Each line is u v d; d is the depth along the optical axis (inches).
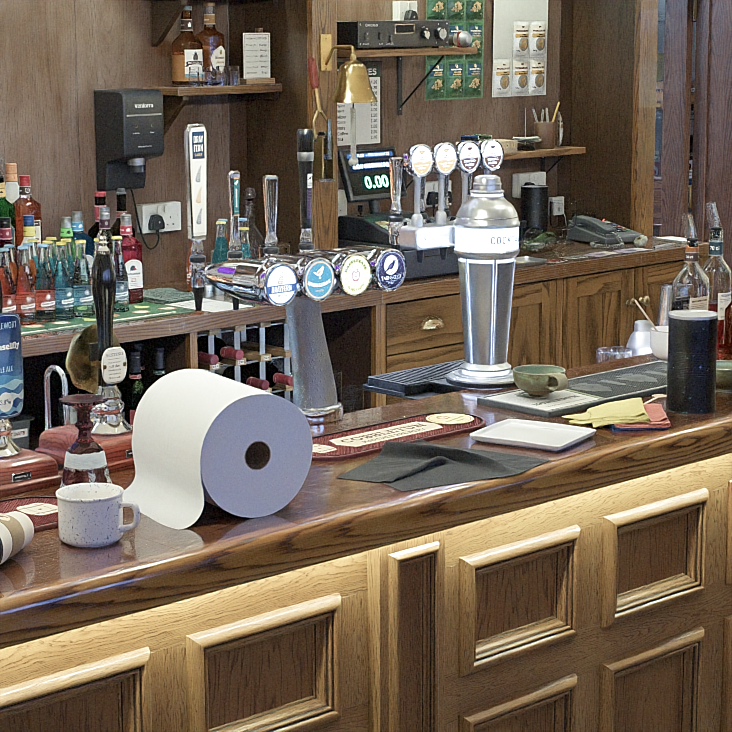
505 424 145.85
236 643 120.28
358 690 129.37
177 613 117.38
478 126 265.19
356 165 236.03
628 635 149.60
